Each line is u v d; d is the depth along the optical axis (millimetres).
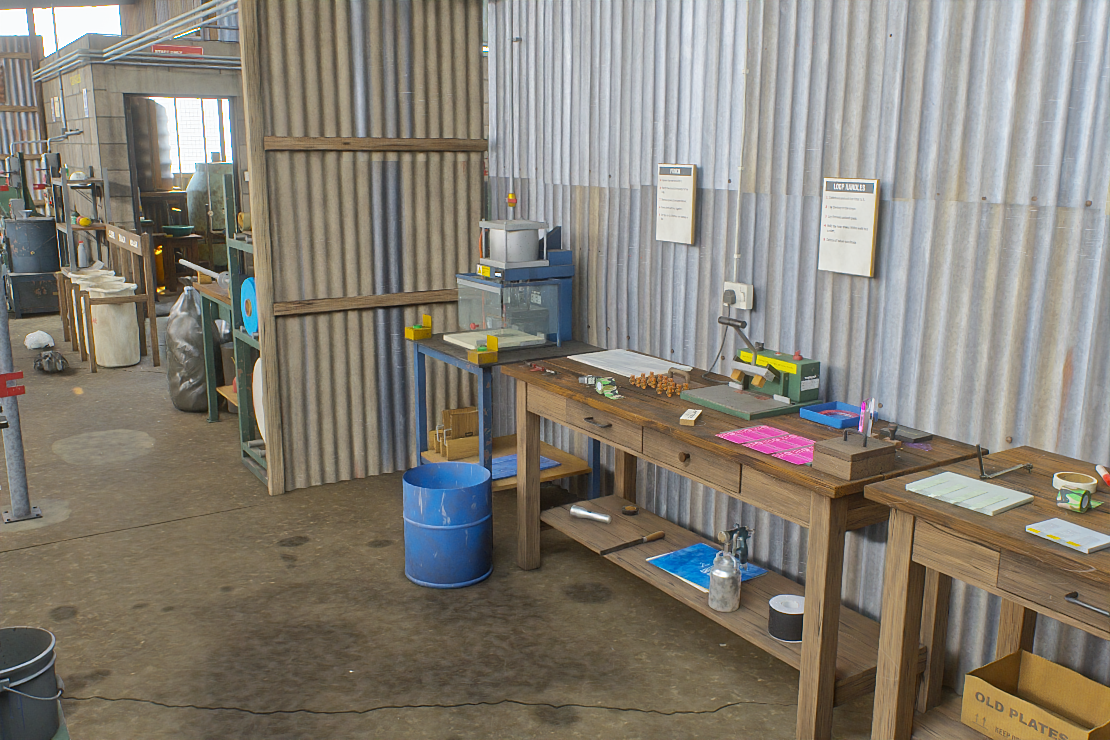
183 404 6332
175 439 5784
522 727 2933
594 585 3887
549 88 4672
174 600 3738
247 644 3412
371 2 4699
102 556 4134
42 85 11943
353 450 5097
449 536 3794
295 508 4694
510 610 3673
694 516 4137
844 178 3199
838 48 3224
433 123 4975
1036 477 2473
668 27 3897
